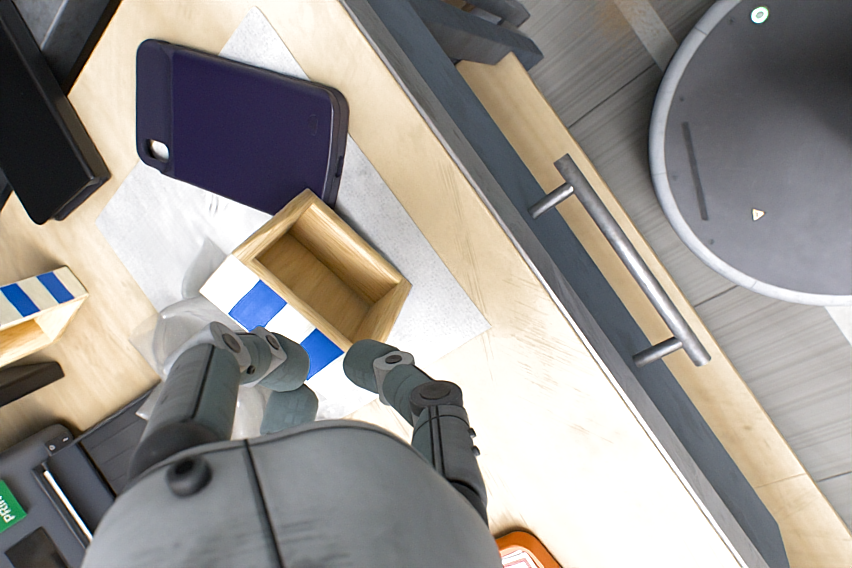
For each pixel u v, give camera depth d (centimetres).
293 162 29.2
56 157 37.0
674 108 78.5
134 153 36.3
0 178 46.4
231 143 30.5
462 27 61.5
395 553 7.1
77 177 36.7
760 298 103.3
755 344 106.1
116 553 7.1
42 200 39.0
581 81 104.5
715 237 81.4
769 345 105.2
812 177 74.3
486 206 27.7
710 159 78.6
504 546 31.8
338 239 29.1
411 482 8.3
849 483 106.9
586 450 29.4
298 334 23.4
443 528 8.1
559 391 29.0
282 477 7.8
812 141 73.1
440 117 28.7
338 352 23.4
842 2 67.6
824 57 69.9
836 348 100.7
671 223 84.1
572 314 27.9
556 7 102.3
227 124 30.2
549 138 85.2
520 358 29.3
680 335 34.9
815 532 87.0
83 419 48.9
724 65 74.5
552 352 28.5
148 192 36.6
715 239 81.5
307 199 28.2
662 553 29.4
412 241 29.7
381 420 34.6
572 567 32.1
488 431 31.6
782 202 76.6
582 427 29.1
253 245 23.3
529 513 32.2
